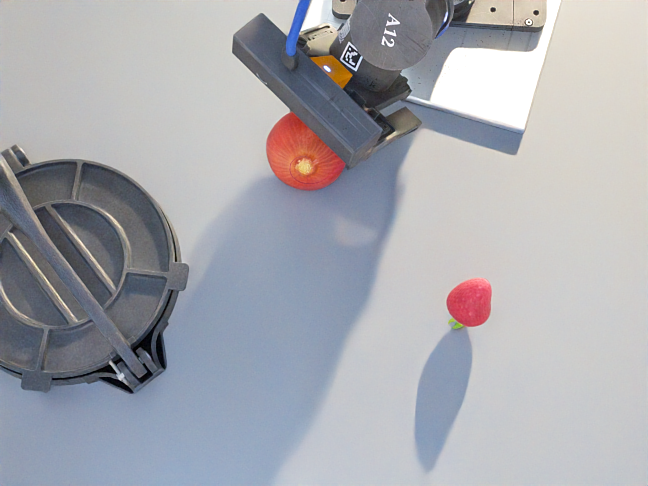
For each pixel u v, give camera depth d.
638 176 0.891
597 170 0.893
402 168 0.895
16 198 0.791
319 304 0.856
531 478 0.811
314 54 0.756
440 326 0.850
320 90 0.702
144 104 0.915
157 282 0.839
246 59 0.717
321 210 0.882
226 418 0.826
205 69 0.926
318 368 0.839
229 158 0.898
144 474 0.812
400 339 0.846
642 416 0.826
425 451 0.817
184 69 0.926
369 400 0.830
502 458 0.816
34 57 0.930
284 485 0.809
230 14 0.943
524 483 0.809
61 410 0.829
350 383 0.835
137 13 0.944
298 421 0.825
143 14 0.944
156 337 0.839
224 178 0.892
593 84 0.920
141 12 0.944
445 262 0.867
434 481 0.810
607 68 0.925
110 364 0.801
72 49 0.932
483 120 0.902
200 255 0.870
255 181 0.891
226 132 0.906
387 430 0.823
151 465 0.815
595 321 0.851
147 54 0.931
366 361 0.841
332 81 0.705
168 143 0.903
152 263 0.844
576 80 0.921
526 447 0.818
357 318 0.852
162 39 0.935
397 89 0.792
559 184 0.889
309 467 0.814
